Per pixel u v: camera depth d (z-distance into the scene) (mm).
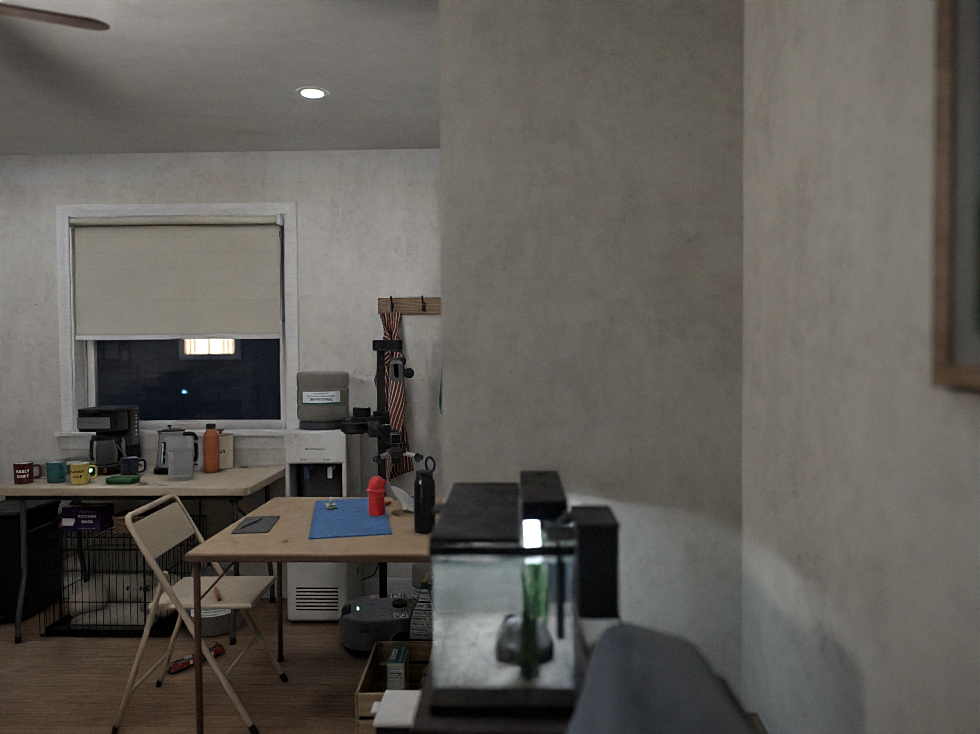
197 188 3882
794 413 1484
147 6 2218
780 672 1571
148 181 3889
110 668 3073
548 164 1820
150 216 3894
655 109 1808
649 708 857
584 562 1264
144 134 3547
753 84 1726
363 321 3875
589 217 1821
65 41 2467
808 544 1417
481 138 1823
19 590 3375
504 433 1843
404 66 2707
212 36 2435
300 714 2678
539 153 1820
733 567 1835
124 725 2608
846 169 1245
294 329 3872
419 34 2430
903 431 1067
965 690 923
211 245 3880
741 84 1799
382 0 2190
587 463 1839
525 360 1836
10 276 3928
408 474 3892
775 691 1602
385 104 3131
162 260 3890
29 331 3934
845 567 1258
